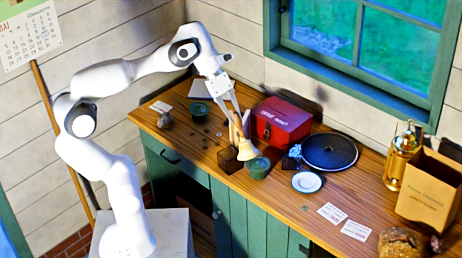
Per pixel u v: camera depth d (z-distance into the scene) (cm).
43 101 235.7
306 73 240.1
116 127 282.7
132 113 261.4
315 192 215.6
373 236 196.4
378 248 187.9
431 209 190.0
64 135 165.5
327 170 222.9
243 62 270.0
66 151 165.1
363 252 191.0
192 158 235.4
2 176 240.2
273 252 230.5
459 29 175.8
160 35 277.9
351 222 202.1
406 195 196.2
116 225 200.9
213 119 255.0
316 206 209.8
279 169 226.9
